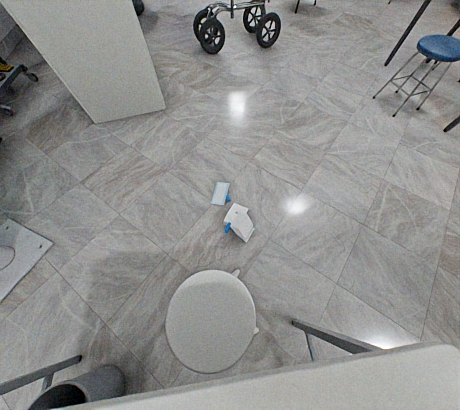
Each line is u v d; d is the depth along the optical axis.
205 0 2.850
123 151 1.474
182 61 2.070
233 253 1.116
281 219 1.217
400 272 1.071
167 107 1.717
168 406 0.262
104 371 0.790
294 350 0.906
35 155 1.452
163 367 0.875
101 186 1.326
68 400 0.755
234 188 1.323
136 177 1.362
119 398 0.278
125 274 1.059
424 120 1.652
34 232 1.160
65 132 1.566
